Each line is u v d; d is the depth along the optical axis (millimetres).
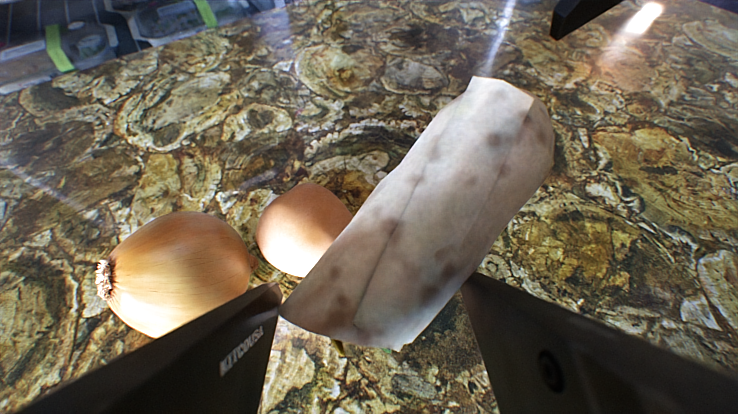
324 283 102
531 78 337
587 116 301
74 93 347
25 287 220
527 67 349
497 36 387
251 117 315
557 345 57
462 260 100
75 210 256
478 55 365
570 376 54
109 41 582
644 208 241
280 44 392
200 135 302
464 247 99
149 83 354
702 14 402
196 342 64
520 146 98
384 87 336
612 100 313
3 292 218
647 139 281
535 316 67
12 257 233
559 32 107
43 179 276
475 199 96
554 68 346
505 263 219
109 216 252
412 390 177
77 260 230
